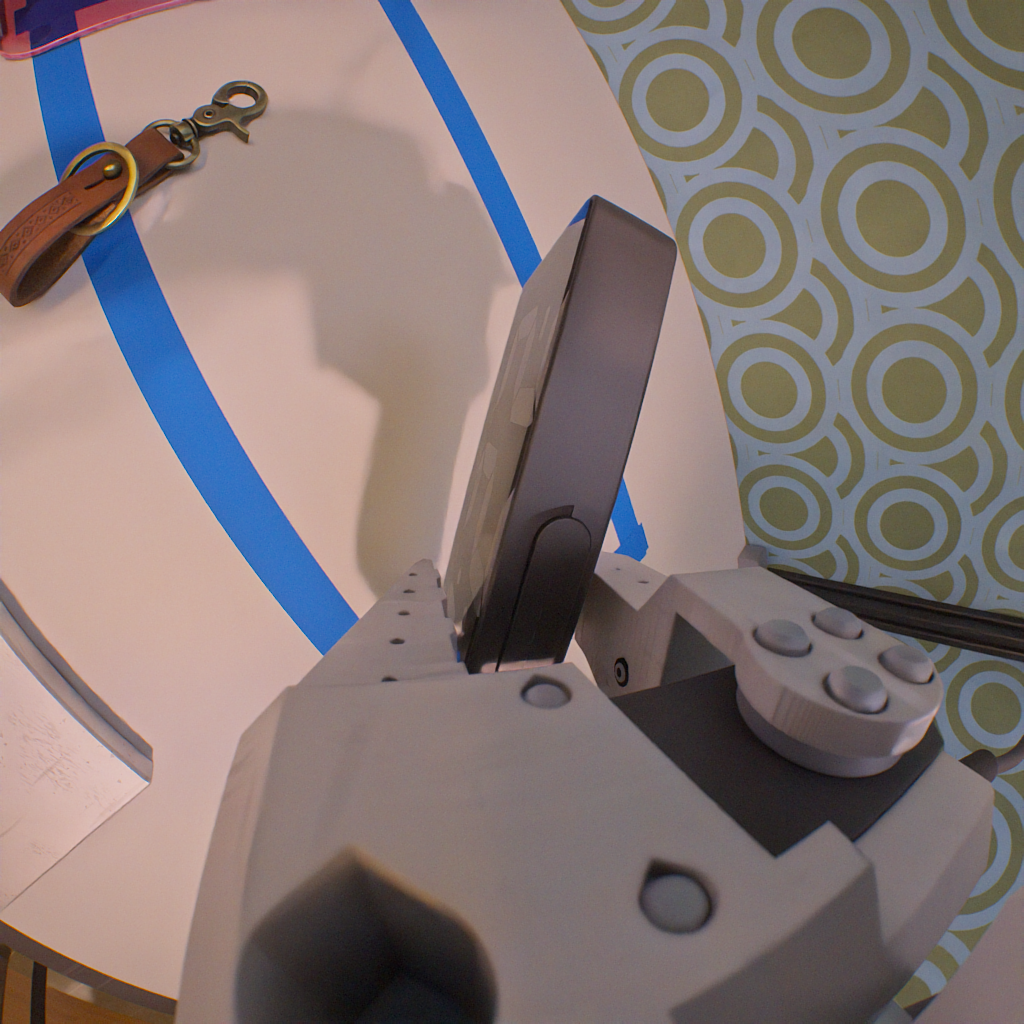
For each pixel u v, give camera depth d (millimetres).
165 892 117
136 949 97
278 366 146
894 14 69
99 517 109
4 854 57
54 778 83
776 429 341
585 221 65
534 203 209
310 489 162
